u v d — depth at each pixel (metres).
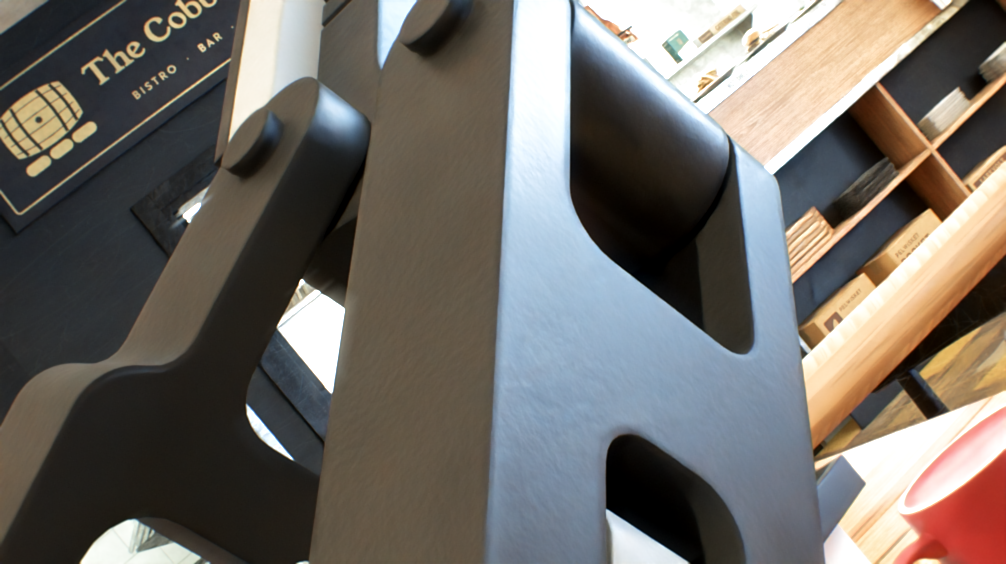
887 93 5.860
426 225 0.083
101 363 0.106
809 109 5.744
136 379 0.096
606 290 0.081
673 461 0.077
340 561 0.071
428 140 0.088
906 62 6.229
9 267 5.226
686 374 0.082
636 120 0.096
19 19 5.431
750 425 0.085
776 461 0.085
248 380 0.101
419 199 0.085
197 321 0.100
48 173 5.316
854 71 5.835
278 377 5.355
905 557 0.682
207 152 5.482
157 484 0.097
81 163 5.354
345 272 0.108
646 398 0.078
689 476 0.078
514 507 0.066
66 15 5.488
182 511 0.098
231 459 0.100
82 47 5.454
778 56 5.766
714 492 0.079
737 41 11.181
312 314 9.934
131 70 5.479
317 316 9.939
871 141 6.093
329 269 0.108
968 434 0.733
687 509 0.079
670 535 0.080
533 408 0.071
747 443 0.083
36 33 5.444
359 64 0.118
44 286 5.242
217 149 0.119
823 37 5.837
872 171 5.809
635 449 0.077
